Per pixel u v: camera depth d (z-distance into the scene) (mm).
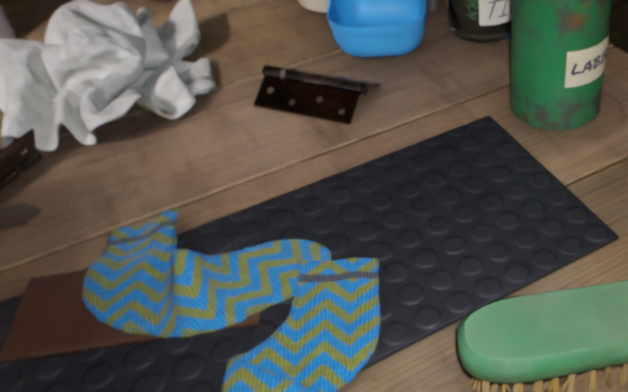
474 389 441
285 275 493
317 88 651
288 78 658
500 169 590
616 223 550
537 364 400
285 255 506
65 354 452
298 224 540
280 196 563
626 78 698
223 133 627
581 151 614
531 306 426
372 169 588
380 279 501
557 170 595
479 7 710
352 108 640
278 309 480
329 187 571
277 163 598
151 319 460
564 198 564
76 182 578
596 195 573
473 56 725
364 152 610
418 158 599
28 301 474
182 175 585
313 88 652
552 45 576
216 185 577
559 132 634
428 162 595
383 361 455
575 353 404
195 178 583
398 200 561
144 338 454
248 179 584
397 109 656
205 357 452
